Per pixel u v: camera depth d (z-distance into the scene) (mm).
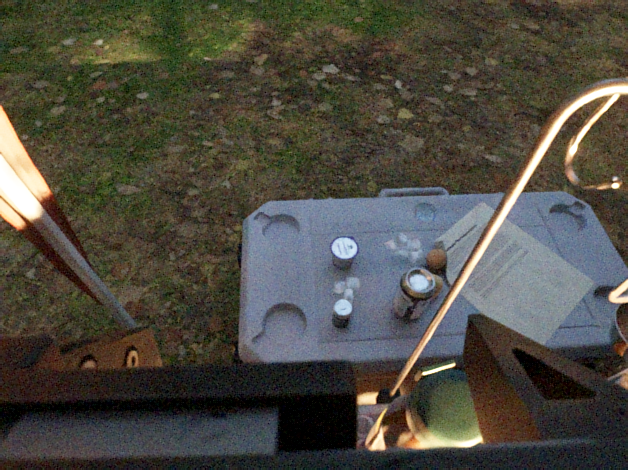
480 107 2019
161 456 55
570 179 169
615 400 87
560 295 872
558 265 917
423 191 1089
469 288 876
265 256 912
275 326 840
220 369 67
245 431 59
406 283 750
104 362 94
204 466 51
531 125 1946
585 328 829
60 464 52
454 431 226
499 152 1828
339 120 1928
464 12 2613
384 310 842
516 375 95
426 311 843
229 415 61
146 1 2586
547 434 80
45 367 74
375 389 974
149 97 1997
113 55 2211
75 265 902
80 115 1903
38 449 57
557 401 88
